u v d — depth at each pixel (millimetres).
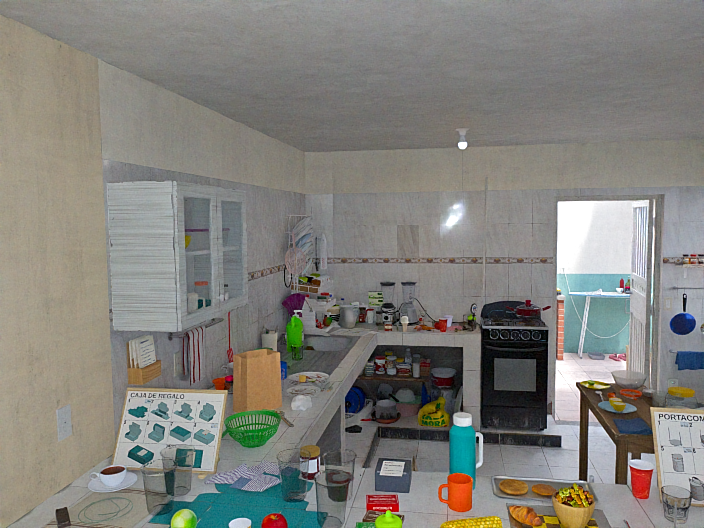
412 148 5148
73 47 2084
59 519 1776
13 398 1801
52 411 1976
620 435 2725
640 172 4859
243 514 1826
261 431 2321
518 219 5062
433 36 2016
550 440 4640
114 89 2336
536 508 1846
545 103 3213
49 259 1961
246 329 3823
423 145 4951
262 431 2323
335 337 4594
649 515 1795
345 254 5357
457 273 5191
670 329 4913
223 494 1962
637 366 5482
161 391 2260
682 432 1917
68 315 2058
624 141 4855
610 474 4129
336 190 5325
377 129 4053
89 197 2176
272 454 2303
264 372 2813
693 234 4825
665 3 1732
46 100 1946
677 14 1828
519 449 4598
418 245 5232
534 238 5051
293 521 1780
